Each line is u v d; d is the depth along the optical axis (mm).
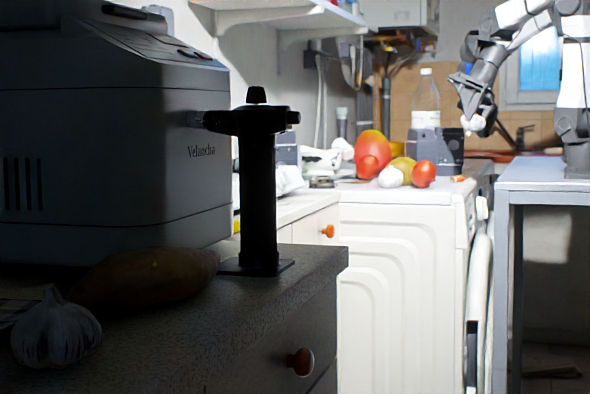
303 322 839
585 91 1595
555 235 3224
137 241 773
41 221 795
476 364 1726
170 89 798
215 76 908
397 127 3966
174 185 810
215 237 916
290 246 970
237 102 2168
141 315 646
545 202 1485
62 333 491
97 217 774
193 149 852
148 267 641
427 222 1681
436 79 3883
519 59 3742
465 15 3817
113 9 848
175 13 1790
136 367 513
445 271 1679
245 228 814
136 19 915
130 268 631
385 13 3321
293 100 2663
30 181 795
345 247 959
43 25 780
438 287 1687
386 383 1746
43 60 776
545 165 1947
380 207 1710
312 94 2885
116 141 761
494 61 1821
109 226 770
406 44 3669
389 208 1704
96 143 766
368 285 1736
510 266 3293
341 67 3302
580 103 1603
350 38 3450
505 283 1523
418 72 3907
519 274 2323
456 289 1675
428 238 1688
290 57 2623
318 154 2030
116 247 771
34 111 785
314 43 2899
